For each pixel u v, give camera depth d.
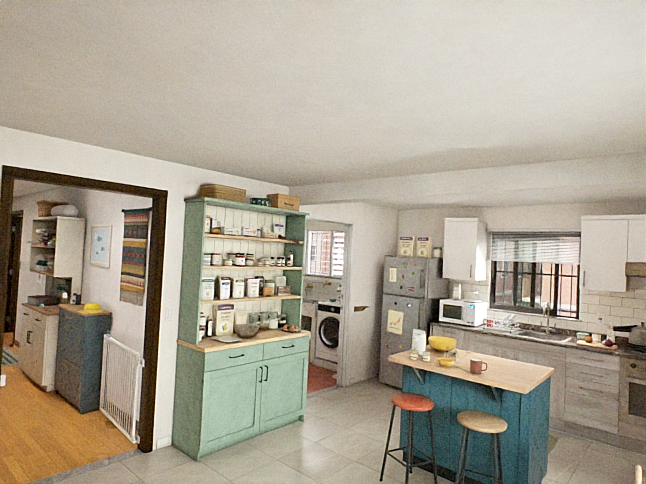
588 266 4.312
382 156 2.945
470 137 2.386
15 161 2.708
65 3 1.240
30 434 3.620
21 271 6.636
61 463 3.174
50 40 1.475
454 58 1.460
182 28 1.350
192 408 3.375
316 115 2.138
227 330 3.867
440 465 3.227
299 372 4.112
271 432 3.899
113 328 4.273
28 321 5.074
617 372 3.902
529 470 2.833
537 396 2.944
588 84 1.615
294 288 4.350
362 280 5.598
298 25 1.297
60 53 1.574
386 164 3.195
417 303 5.179
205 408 3.309
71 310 4.331
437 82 1.665
